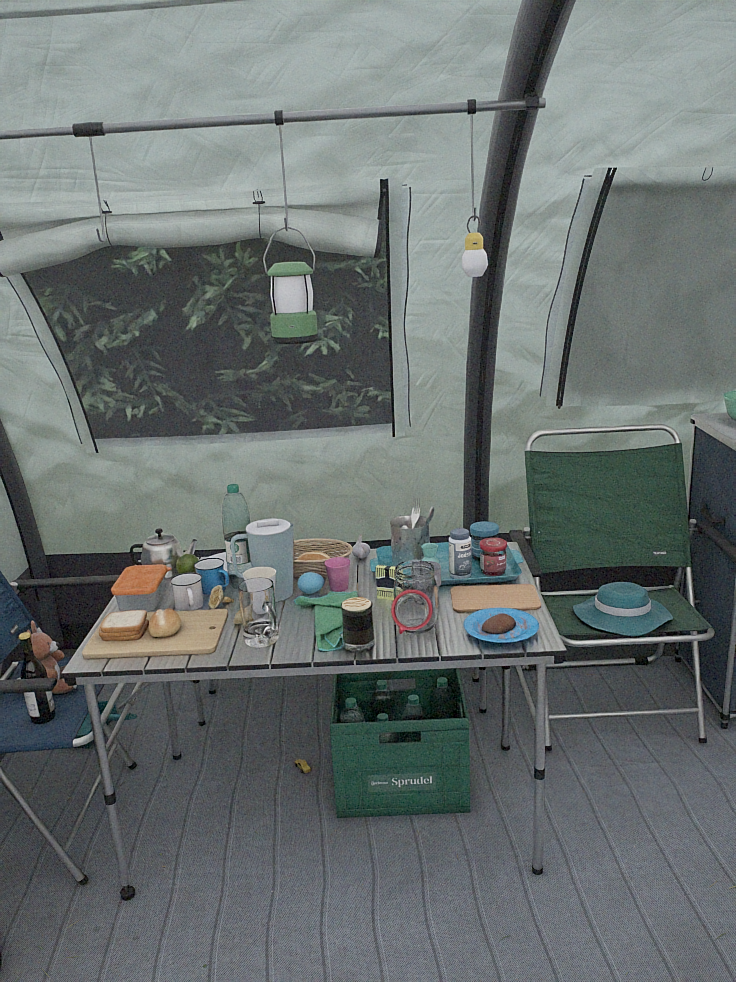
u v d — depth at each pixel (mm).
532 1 1534
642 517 2798
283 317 1873
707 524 2763
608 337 2831
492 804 2492
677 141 2159
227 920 2122
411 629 1949
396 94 1959
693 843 2292
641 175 2253
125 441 3130
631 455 2817
